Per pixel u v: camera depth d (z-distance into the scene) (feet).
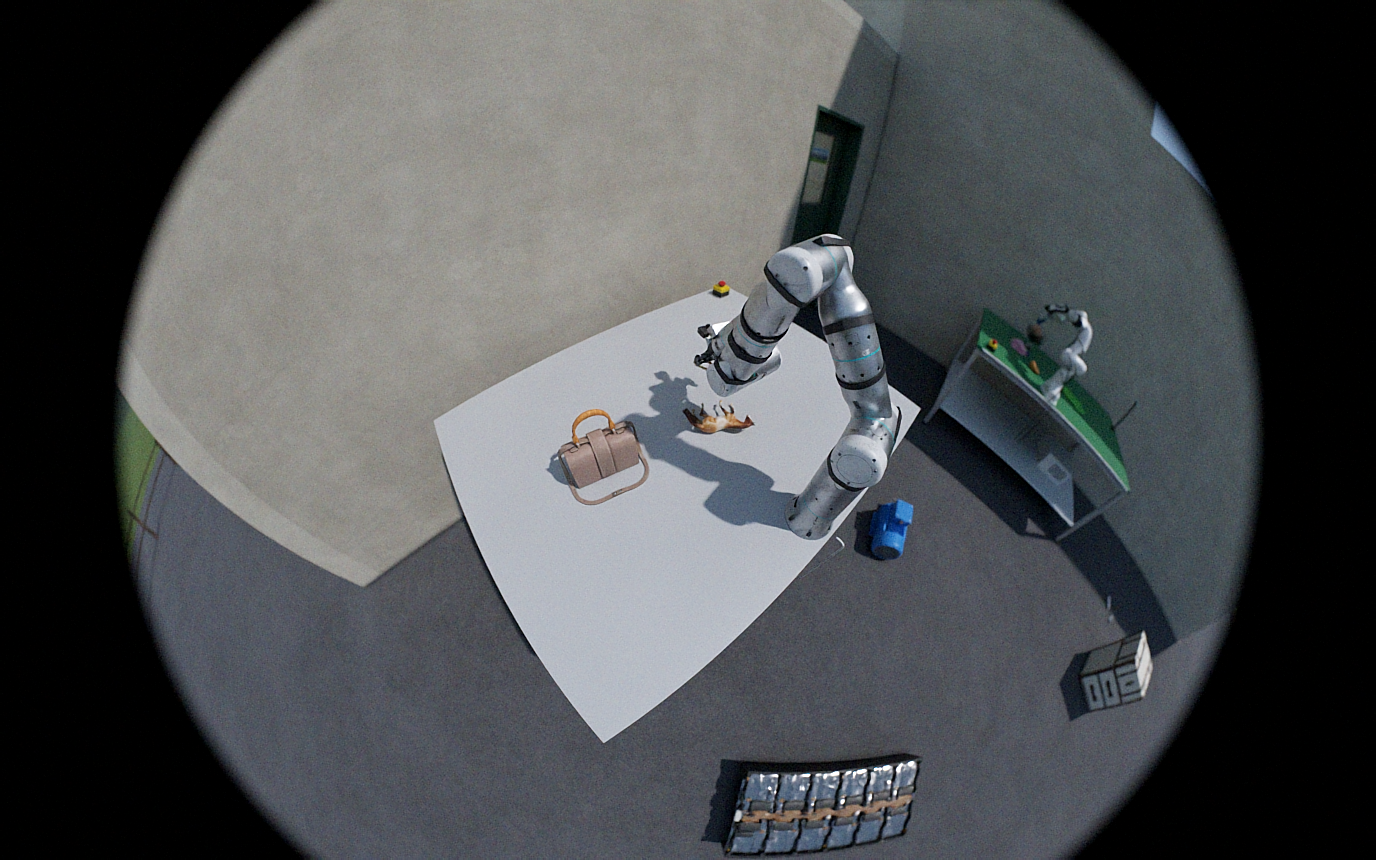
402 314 2.978
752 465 3.441
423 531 5.134
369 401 3.185
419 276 2.874
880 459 1.878
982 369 8.776
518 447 3.434
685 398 4.010
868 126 6.149
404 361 3.342
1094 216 2.978
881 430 1.993
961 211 6.555
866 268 10.467
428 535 5.288
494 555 2.650
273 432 2.055
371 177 1.682
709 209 5.348
